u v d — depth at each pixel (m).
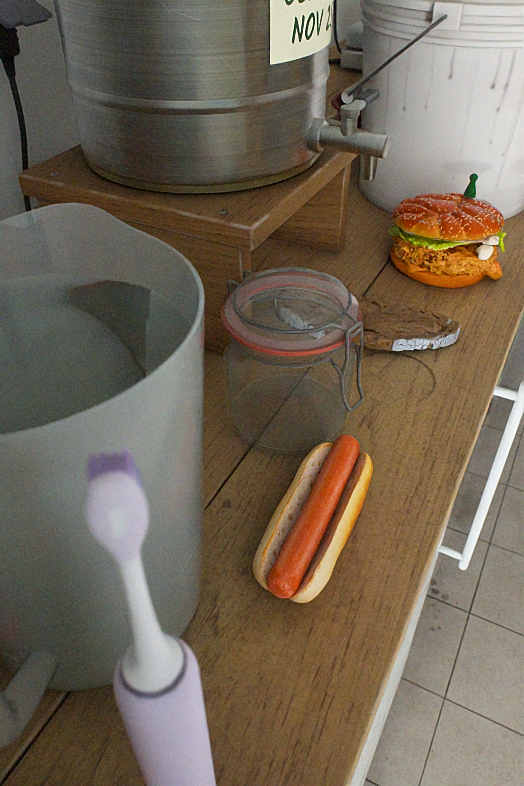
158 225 0.510
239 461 0.475
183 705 0.183
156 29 0.432
